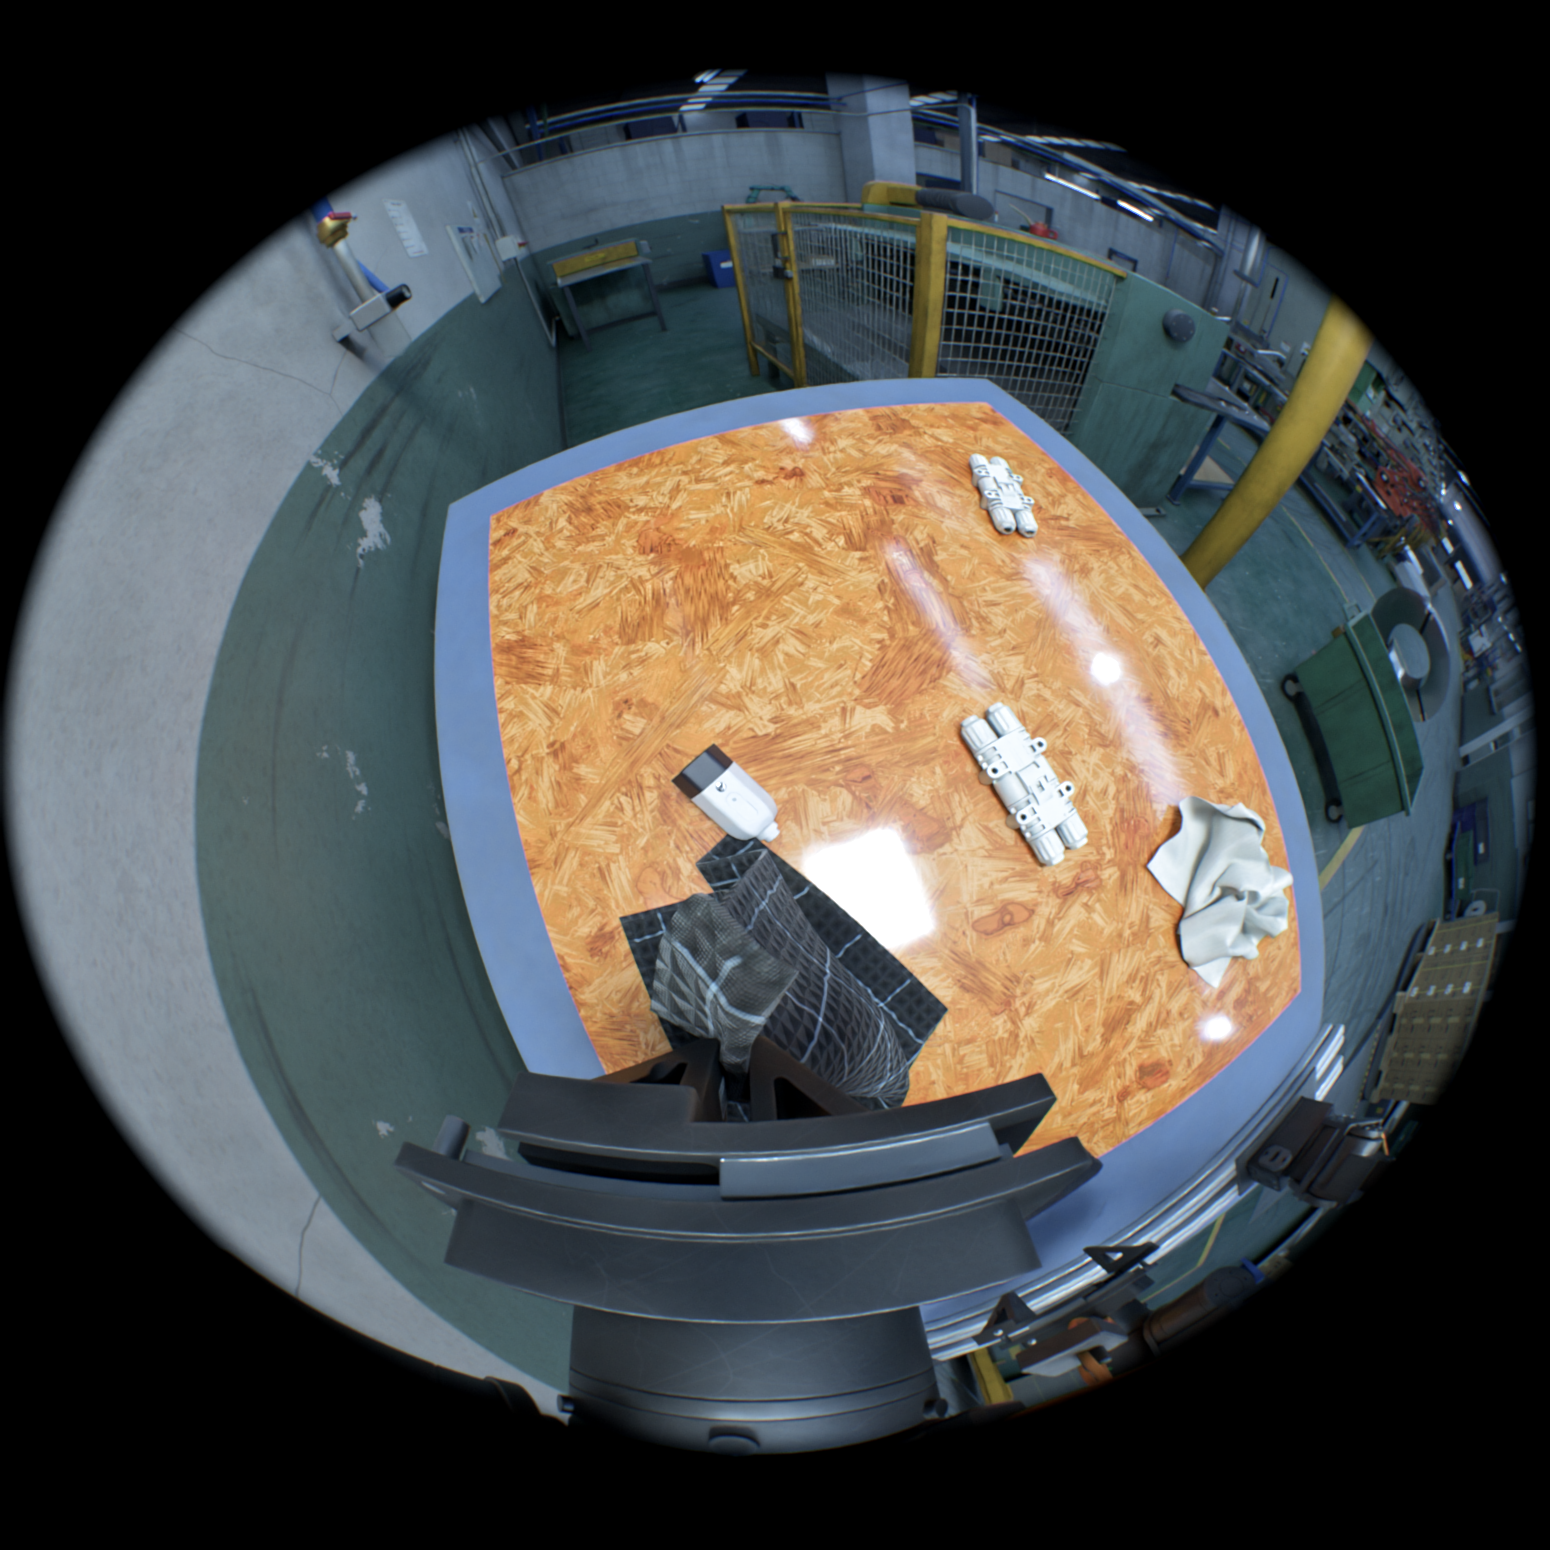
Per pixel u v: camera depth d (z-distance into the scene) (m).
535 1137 0.052
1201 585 1.225
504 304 0.994
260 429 0.145
